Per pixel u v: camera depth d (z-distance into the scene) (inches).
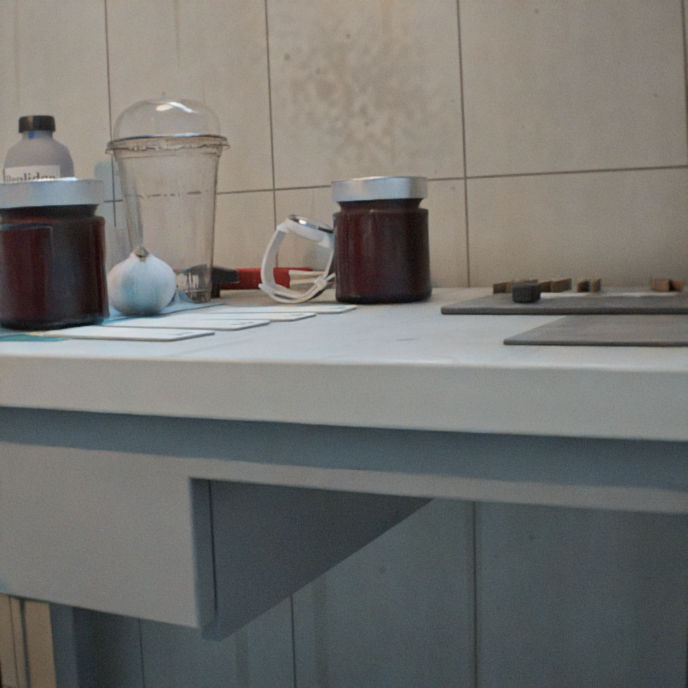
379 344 20.29
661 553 35.71
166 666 46.51
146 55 43.92
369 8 38.98
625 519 36.22
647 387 15.74
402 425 17.75
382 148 39.29
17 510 23.21
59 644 46.12
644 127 34.68
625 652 36.60
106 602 22.24
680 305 23.63
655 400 15.69
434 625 40.09
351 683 42.07
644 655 36.28
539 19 36.00
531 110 36.47
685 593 35.41
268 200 41.80
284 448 19.78
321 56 40.11
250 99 41.76
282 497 24.36
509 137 36.95
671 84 34.11
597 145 35.50
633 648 36.45
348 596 41.76
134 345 22.12
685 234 34.38
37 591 23.17
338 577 41.90
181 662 46.08
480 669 39.34
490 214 37.56
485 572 38.90
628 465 16.75
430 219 38.66
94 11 45.01
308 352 19.45
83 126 45.84
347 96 39.76
